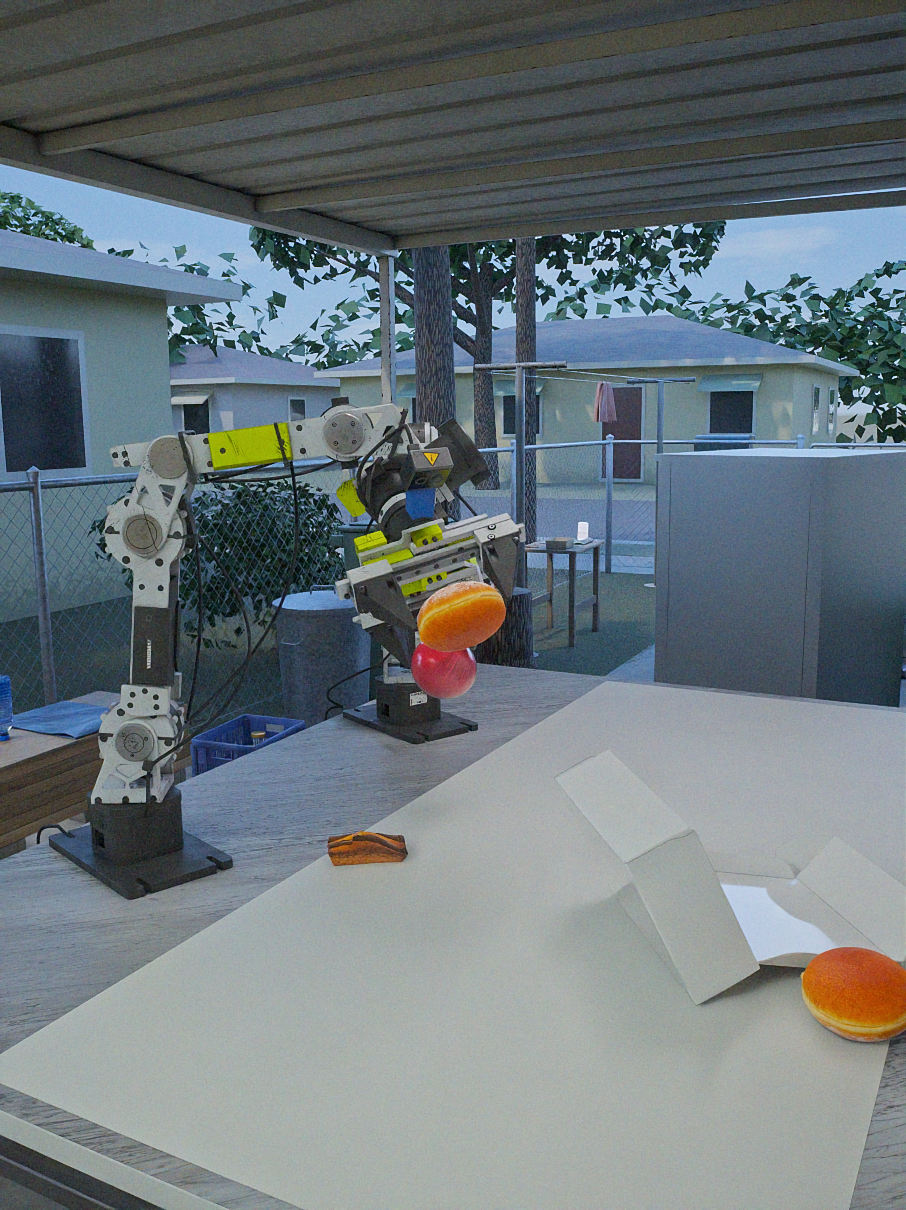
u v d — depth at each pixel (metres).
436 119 3.488
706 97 3.311
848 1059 0.818
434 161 4.064
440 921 1.059
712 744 1.622
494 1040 0.853
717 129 3.673
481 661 5.996
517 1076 0.805
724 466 2.956
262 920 1.064
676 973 0.912
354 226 5.264
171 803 1.201
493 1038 0.856
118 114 3.329
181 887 1.143
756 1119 0.750
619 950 0.996
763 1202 0.668
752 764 1.526
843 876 1.089
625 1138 0.732
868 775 1.471
